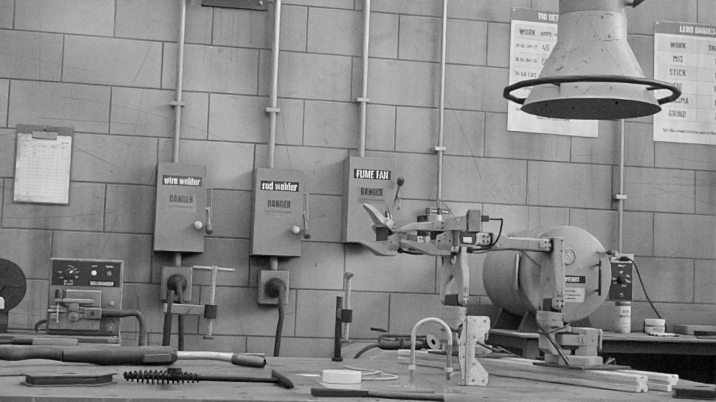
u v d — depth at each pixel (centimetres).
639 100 236.7
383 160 474.3
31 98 461.0
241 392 177.9
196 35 476.1
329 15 488.1
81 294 411.1
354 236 469.5
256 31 481.3
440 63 493.4
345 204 475.2
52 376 175.3
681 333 491.5
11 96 459.5
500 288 460.2
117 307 415.5
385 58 491.7
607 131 509.7
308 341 476.3
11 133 458.4
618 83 237.2
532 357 423.2
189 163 471.8
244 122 477.5
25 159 458.2
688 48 520.1
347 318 251.5
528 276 434.8
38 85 461.9
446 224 213.3
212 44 477.2
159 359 224.9
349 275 250.3
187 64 474.5
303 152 481.6
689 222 514.5
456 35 498.8
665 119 515.4
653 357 506.5
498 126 499.7
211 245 471.2
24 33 462.2
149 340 463.5
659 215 511.9
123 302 462.5
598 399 189.5
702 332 467.9
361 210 470.9
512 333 428.2
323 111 484.6
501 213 497.1
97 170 464.1
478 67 499.8
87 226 461.8
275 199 464.0
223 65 477.5
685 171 515.9
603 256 441.5
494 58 501.6
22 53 461.5
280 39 483.1
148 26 472.4
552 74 243.2
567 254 437.6
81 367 215.5
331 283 480.0
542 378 224.3
